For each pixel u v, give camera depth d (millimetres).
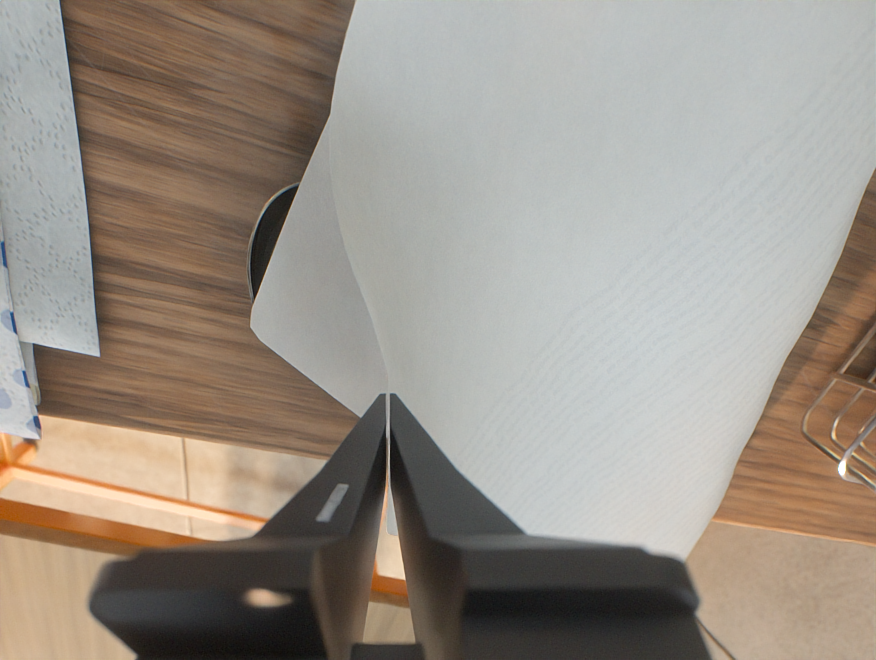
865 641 549
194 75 136
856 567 563
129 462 1078
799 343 210
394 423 100
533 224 130
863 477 205
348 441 95
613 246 130
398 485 101
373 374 185
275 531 75
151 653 66
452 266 139
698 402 166
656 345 151
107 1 125
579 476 200
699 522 221
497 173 120
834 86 96
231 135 145
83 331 168
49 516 313
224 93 139
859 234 184
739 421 175
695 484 199
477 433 185
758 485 262
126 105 138
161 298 171
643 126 106
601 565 52
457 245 135
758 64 93
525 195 124
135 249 160
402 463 91
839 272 192
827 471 262
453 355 160
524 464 197
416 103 110
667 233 123
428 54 102
